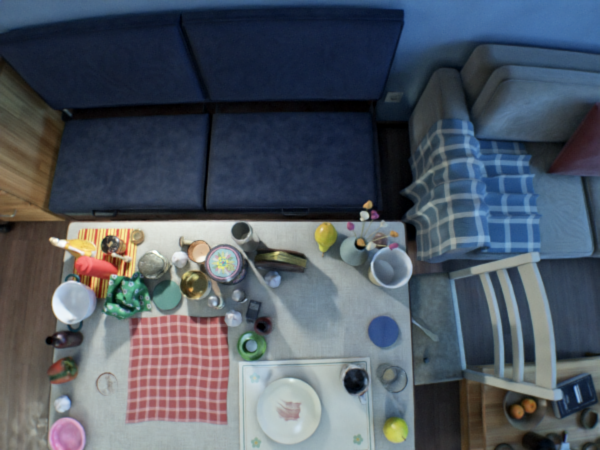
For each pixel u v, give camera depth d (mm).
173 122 1607
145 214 1670
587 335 1743
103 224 1173
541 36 1300
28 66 1298
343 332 1076
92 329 1088
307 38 1230
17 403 1707
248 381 1041
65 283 1035
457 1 1174
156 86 1454
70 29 1191
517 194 1447
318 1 1203
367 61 1331
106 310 1019
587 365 1321
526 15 1204
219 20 1173
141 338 1079
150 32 1196
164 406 1029
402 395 1026
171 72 1382
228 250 1039
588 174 1441
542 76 1201
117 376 1052
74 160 1572
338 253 1135
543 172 1528
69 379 1001
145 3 1190
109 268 1071
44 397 1716
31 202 1614
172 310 1100
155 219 1946
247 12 1182
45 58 1268
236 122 1599
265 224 1163
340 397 1026
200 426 1014
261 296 1107
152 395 1037
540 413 1239
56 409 994
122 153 1577
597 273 1823
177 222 1170
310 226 1159
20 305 1838
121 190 1532
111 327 1089
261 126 1592
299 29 1196
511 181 1496
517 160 1515
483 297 1810
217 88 1483
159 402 1032
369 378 950
